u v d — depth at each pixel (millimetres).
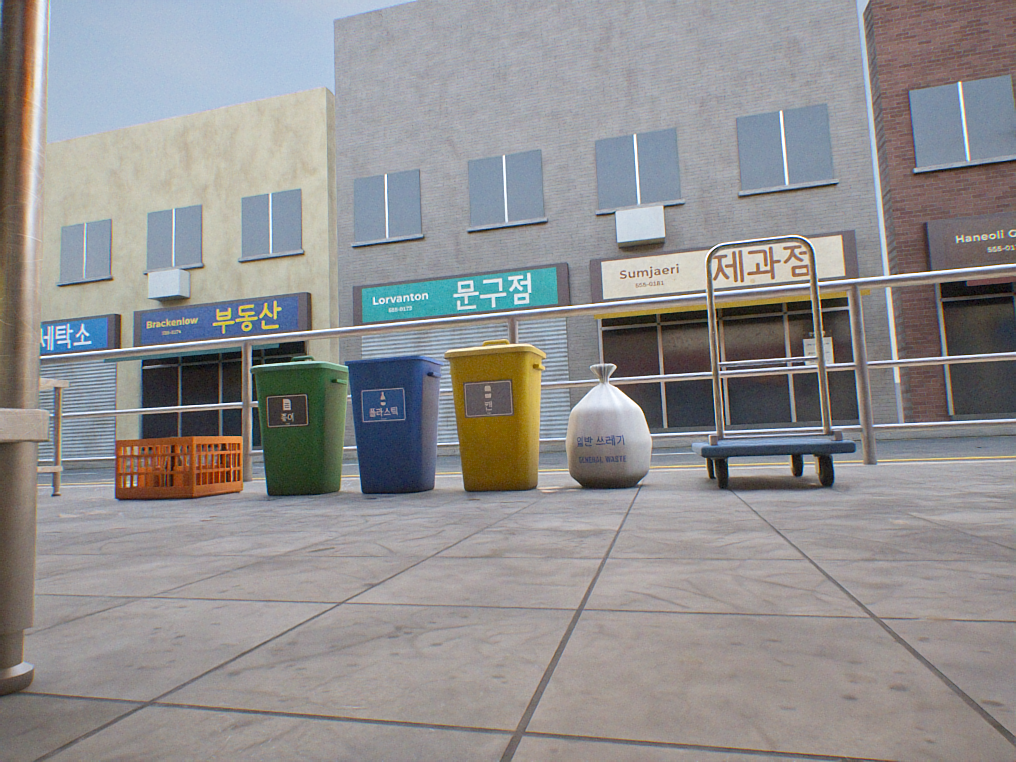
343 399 2789
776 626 612
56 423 3306
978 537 1034
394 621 685
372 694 486
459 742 402
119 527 1707
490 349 2390
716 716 424
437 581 874
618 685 483
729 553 988
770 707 434
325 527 1522
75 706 486
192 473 2681
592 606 712
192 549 1260
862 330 3132
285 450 2628
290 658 577
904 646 542
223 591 867
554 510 1681
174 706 478
